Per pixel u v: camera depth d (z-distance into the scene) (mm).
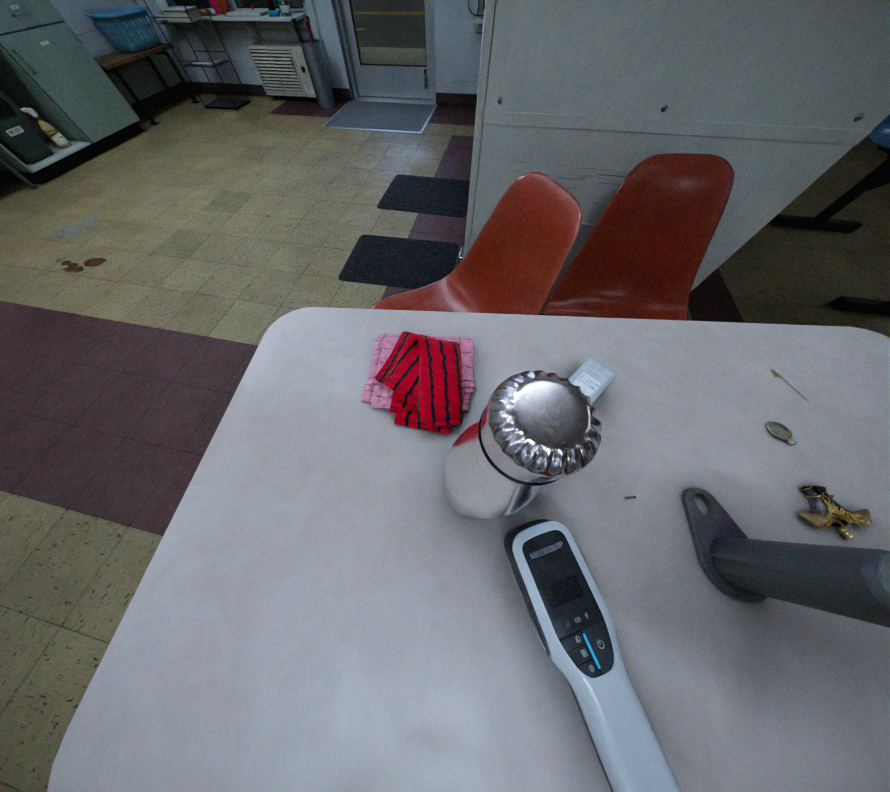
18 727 720
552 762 212
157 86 3183
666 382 382
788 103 532
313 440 348
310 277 1620
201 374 1280
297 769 213
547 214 546
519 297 671
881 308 1363
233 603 266
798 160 598
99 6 2651
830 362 395
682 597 262
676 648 244
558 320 445
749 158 612
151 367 1306
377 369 385
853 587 178
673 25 482
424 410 329
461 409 344
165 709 230
